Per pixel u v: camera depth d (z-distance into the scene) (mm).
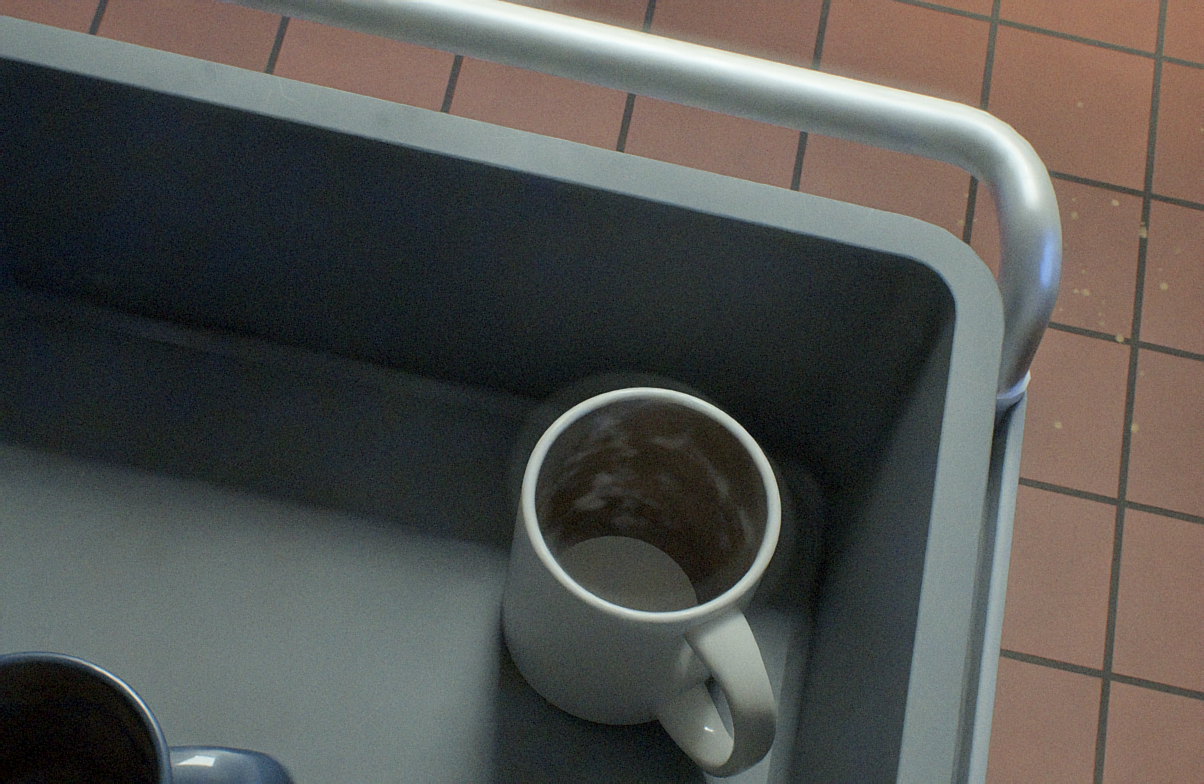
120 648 778
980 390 715
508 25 815
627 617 700
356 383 835
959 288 732
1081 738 1736
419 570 804
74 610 782
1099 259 1937
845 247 736
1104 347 1898
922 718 663
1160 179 1983
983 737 784
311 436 823
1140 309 1919
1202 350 1908
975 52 2022
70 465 807
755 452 731
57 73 730
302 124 731
